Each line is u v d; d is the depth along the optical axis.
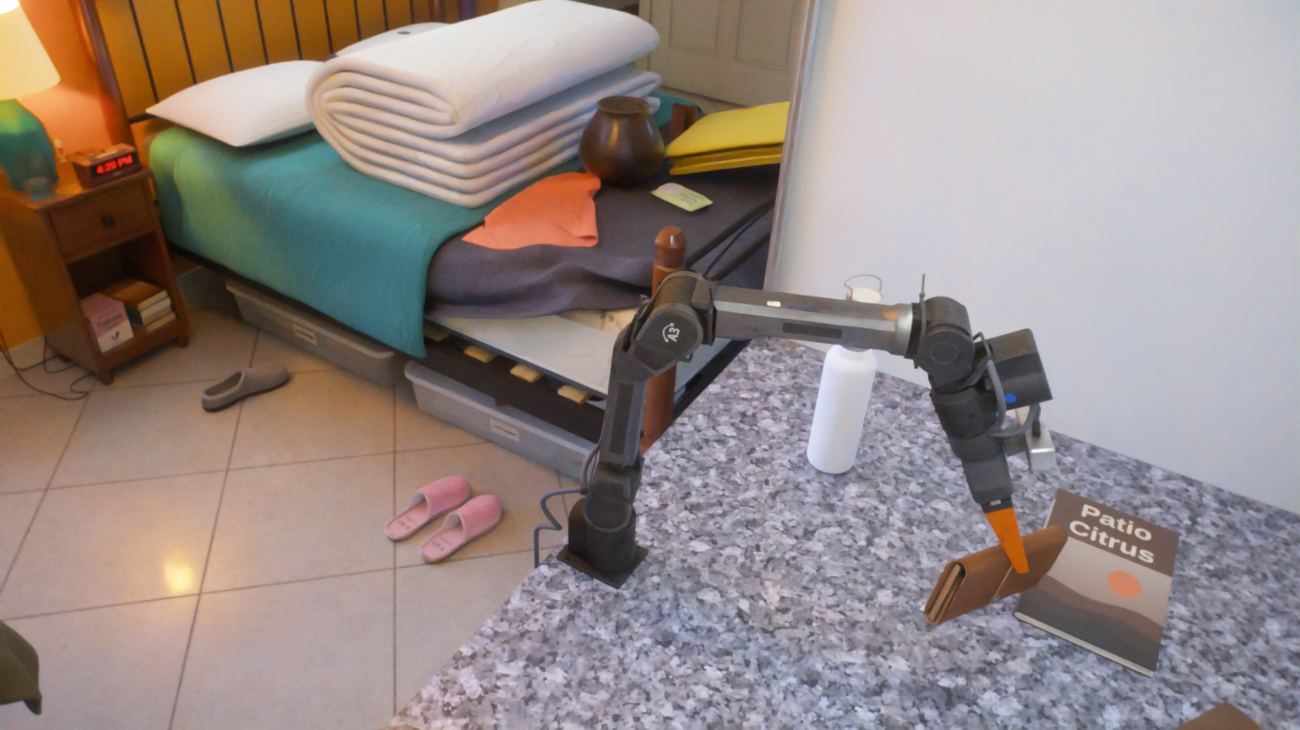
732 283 2.216
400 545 2.318
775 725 1.021
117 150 2.586
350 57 2.393
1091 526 1.294
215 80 2.769
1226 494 1.390
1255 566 1.266
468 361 2.375
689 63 5.317
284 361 2.954
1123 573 1.221
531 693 1.039
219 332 3.073
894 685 1.073
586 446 2.447
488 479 2.539
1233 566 1.264
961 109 1.331
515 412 2.562
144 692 1.934
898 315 0.915
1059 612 1.159
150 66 2.870
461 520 2.382
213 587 2.175
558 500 2.484
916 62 1.332
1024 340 0.919
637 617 1.136
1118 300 1.345
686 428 1.455
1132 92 1.207
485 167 2.410
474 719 1.008
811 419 1.491
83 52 2.685
